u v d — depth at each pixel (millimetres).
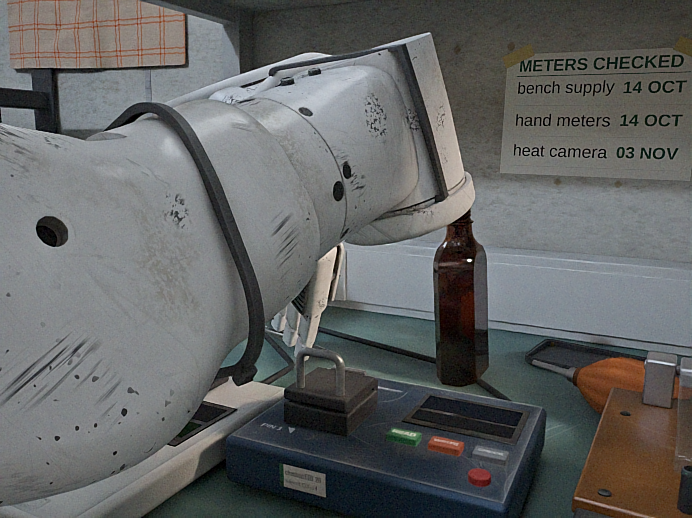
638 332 642
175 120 194
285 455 353
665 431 330
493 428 382
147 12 928
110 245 144
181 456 364
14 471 116
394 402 423
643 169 664
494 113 726
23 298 124
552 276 673
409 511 323
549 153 705
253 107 239
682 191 651
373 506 332
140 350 140
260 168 207
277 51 846
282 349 617
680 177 649
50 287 128
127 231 150
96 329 133
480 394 525
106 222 145
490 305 710
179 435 386
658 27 637
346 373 412
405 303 758
